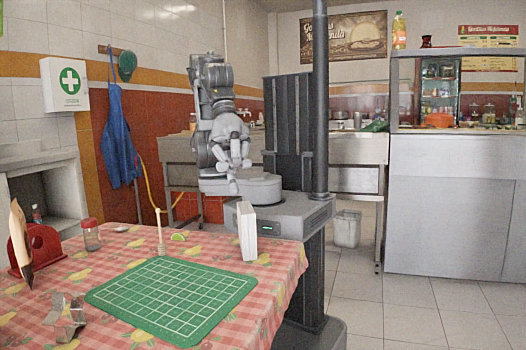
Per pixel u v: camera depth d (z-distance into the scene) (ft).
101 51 7.769
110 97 8.055
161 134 10.470
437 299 5.959
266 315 1.692
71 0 6.781
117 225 3.210
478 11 16.461
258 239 2.703
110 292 1.912
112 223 3.279
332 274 7.182
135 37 9.004
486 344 4.603
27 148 6.046
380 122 7.305
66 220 6.173
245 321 1.623
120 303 1.792
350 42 19.269
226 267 2.222
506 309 5.393
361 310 5.804
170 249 2.568
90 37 7.450
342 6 18.944
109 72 8.162
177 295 1.872
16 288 1.946
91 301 1.809
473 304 5.676
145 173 9.568
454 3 16.809
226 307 1.738
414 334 5.042
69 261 2.374
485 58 16.894
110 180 8.358
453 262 6.528
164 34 10.305
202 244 2.645
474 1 16.407
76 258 2.429
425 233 6.605
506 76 16.720
